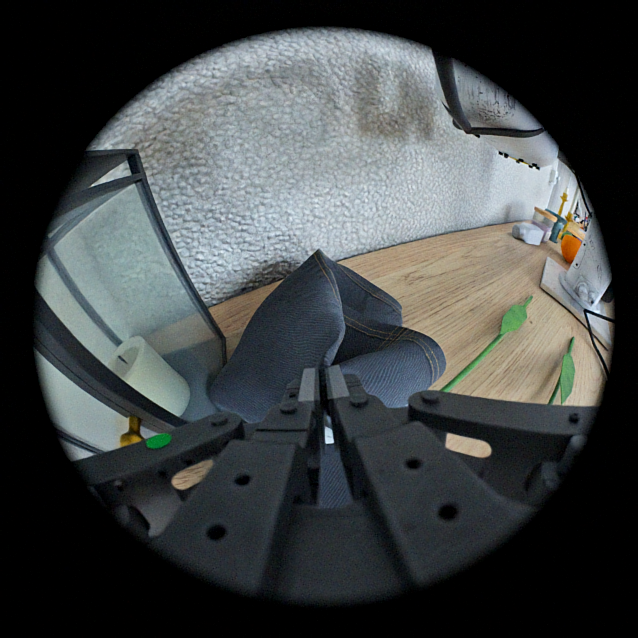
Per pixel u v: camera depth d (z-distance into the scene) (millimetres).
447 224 364
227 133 140
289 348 133
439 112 183
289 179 205
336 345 103
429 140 219
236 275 259
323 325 121
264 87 116
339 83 133
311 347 117
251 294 266
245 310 245
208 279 243
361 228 294
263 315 173
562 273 221
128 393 52
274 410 51
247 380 131
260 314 178
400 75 132
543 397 119
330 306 135
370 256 307
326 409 87
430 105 173
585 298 148
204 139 133
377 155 219
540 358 149
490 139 85
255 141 158
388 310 199
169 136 112
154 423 65
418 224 333
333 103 152
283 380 126
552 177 410
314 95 139
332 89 138
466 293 233
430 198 301
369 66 119
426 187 282
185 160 139
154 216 103
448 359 172
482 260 290
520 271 265
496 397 136
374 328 171
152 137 102
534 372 141
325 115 161
